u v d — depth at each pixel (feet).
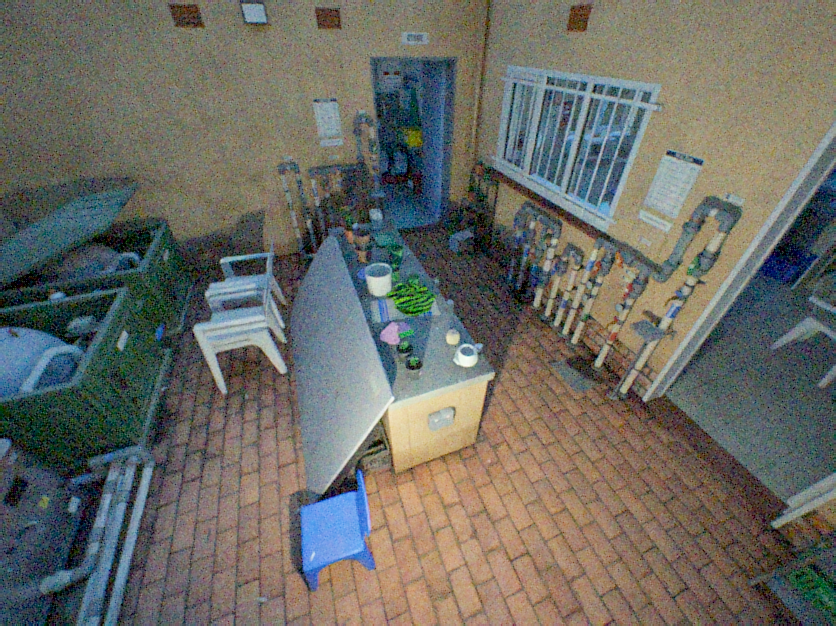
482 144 13.306
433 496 6.903
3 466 5.202
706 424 8.272
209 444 7.697
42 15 8.233
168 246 11.071
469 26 11.773
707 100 5.976
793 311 11.828
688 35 6.010
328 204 13.391
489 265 13.932
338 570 5.915
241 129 11.186
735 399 8.863
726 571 5.950
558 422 8.278
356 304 7.295
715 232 6.346
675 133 6.607
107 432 7.007
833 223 12.737
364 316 6.939
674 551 6.188
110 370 7.080
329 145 12.448
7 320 7.834
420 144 18.394
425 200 18.683
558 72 8.970
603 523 6.548
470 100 13.318
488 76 11.916
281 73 10.683
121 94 9.624
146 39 9.154
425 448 7.067
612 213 8.407
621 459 7.558
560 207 10.049
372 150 12.693
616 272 8.699
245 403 8.575
